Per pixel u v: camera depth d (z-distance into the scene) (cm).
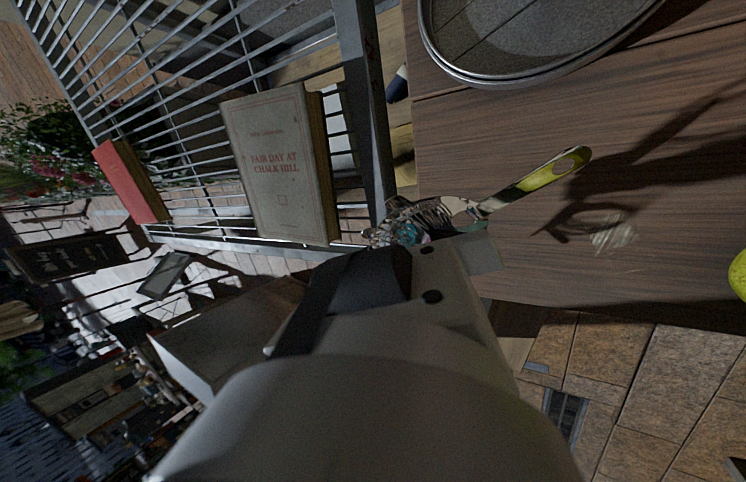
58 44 44.4
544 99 15.2
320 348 5.1
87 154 85.6
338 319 5.9
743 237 13.8
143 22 55.1
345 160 76.6
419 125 19.3
